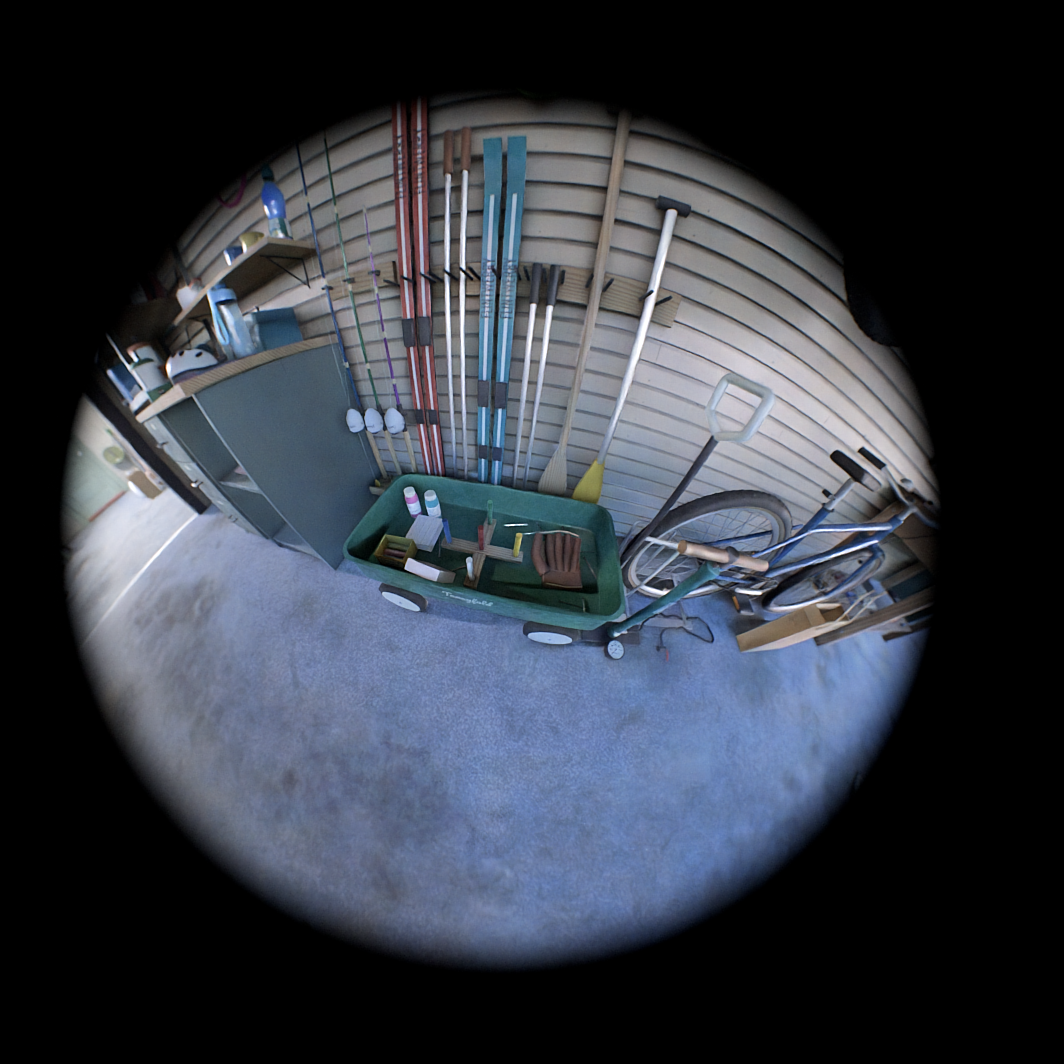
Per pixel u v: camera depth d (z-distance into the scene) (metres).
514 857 0.279
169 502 1.077
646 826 0.304
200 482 0.520
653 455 0.711
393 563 0.631
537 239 0.315
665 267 0.287
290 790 0.302
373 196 0.224
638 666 0.660
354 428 0.730
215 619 0.585
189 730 0.281
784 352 0.292
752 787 0.291
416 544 0.685
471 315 0.498
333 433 0.696
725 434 0.248
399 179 0.189
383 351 0.605
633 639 0.715
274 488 0.507
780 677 0.530
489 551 0.695
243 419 0.357
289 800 0.282
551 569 0.649
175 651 0.429
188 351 0.254
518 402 0.697
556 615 0.500
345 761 0.409
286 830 0.219
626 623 0.633
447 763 0.456
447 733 0.516
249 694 0.452
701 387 0.481
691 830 0.262
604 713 0.561
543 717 0.561
